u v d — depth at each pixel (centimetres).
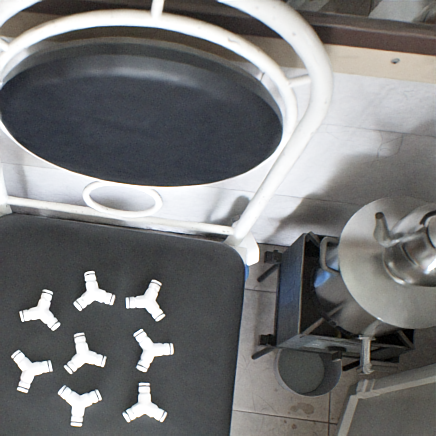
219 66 67.6
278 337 135.8
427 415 115.8
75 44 69.4
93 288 106.9
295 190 130.1
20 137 87.2
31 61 72.1
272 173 90.2
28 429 104.1
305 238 129.1
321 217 141.1
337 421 151.5
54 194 149.2
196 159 84.1
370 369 115.2
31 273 109.6
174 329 106.9
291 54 79.1
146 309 107.8
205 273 108.9
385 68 79.1
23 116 80.6
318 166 119.2
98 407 104.5
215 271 109.0
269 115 73.1
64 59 69.1
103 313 107.8
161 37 79.4
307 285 138.7
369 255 105.9
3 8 66.9
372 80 92.2
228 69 68.0
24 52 97.4
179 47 67.4
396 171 116.8
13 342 107.2
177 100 70.7
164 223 112.0
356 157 114.0
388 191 124.9
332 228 146.1
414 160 112.2
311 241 130.9
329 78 69.5
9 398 105.2
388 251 100.5
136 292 108.4
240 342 156.1
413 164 113.6
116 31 79.5
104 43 67.6
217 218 149.8
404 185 121.6
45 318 106.2
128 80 68.6
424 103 95.7
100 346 106.6
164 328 107.0
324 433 151.0
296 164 119.6
